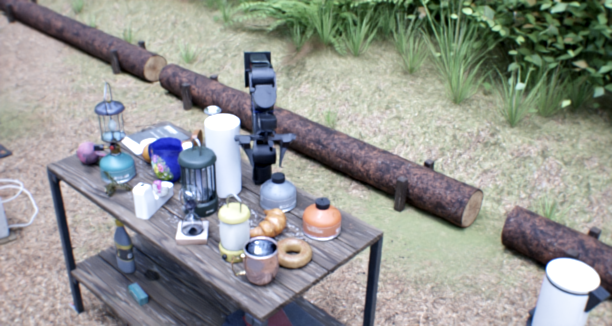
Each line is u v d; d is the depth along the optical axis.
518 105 3.258
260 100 1.681
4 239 2.685
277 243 1.648
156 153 1.893
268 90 1.686
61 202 2.095
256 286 1.550
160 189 1.813
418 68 3.771
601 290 2.108
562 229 2.558
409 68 3.794
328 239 1.716
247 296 1.517
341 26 4.320
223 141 1.796
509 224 2.648
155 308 2.075
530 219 2.626
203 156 1.731
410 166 2.966
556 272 2.166
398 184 2.904
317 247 1.692
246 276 1.551
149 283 2.182
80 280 2.192
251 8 4.451
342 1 4.229
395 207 2.968
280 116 3.431
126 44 4.333
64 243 2.166
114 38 4.442
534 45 3.607
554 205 2.801
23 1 5.193
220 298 2.125
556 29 3.336
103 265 2.259
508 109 3.213
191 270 1.609
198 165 1.709
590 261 2.447
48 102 3.923
